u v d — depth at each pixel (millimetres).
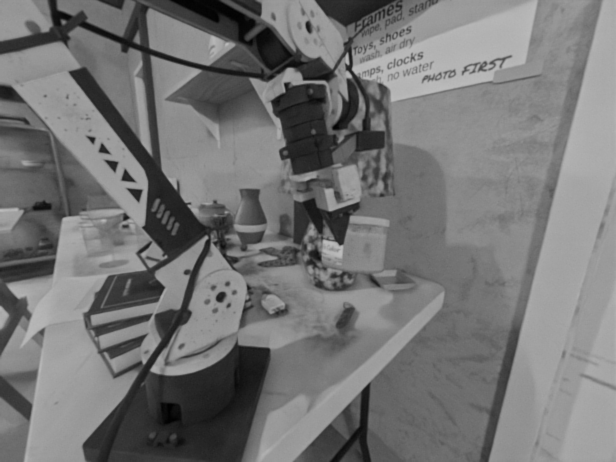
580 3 392
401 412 737
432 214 598
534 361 482
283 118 291
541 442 556
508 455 536
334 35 277
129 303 329
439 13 530
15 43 132
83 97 150
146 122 2764
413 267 651
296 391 290
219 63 818
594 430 516
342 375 315
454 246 572
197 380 225
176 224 200
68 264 662
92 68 2561
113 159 165
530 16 432
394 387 744
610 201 395
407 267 663
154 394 227
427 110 575
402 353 708
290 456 251
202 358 227
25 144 2337
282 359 340
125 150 169
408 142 617
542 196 453
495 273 521
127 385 293
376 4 605
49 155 2457
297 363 333
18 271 2364
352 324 425
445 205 574
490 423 566
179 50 1621
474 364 574
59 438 233
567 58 409
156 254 245
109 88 2679
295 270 660
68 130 148
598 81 381
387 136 453
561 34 410
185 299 209
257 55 281
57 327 397
